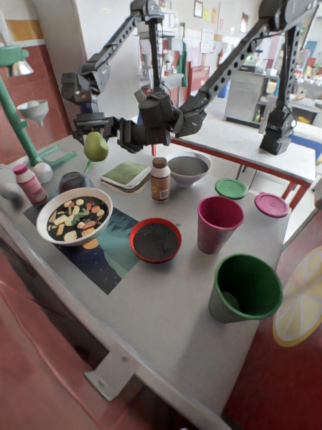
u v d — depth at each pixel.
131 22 0.530
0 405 0.064
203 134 0.902
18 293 0.218
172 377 0.257
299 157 0.744
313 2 0.347
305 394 0.197
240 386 0.378
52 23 1.202
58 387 0.110
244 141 0.846
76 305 0.249
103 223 0.397
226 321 0.269
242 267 0.272
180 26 2.639
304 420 0.177
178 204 0.537
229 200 0.368
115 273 0.386
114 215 0.508
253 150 0.780
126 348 0.212
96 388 0.154
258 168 0.734
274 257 0.404
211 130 0.941
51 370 0.127
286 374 0.258
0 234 0.479
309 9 0.351
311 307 0.303
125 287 0.365
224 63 0.411
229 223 0.389
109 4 1.150
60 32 1.221
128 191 0.574
